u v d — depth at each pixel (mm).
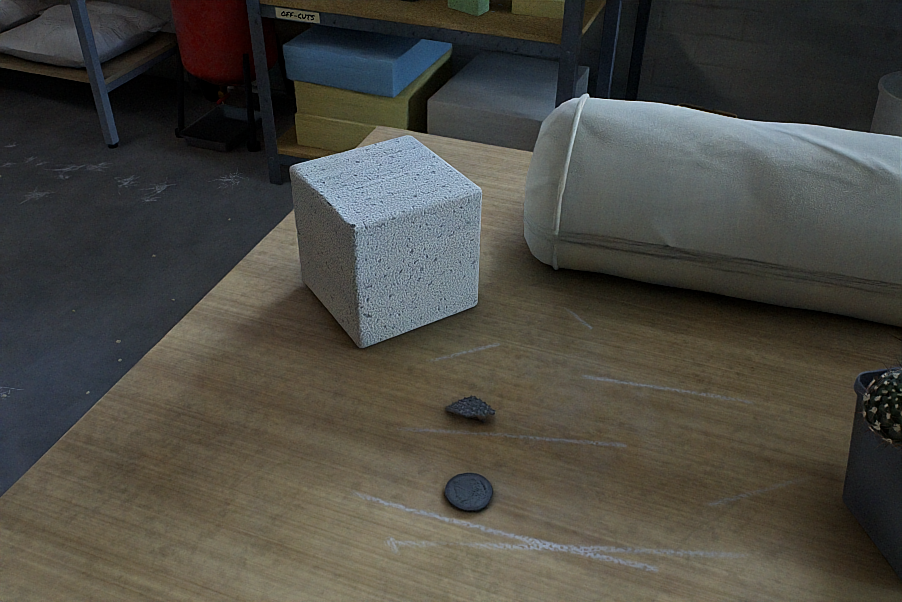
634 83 2529
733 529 465
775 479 494
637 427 527
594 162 595
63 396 1813
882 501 440
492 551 452
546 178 604
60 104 3020
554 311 622
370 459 504
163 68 3203
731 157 582
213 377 561
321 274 600
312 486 487
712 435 522
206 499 479
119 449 509
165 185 2550
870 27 2277
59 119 2920
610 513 473
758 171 575
